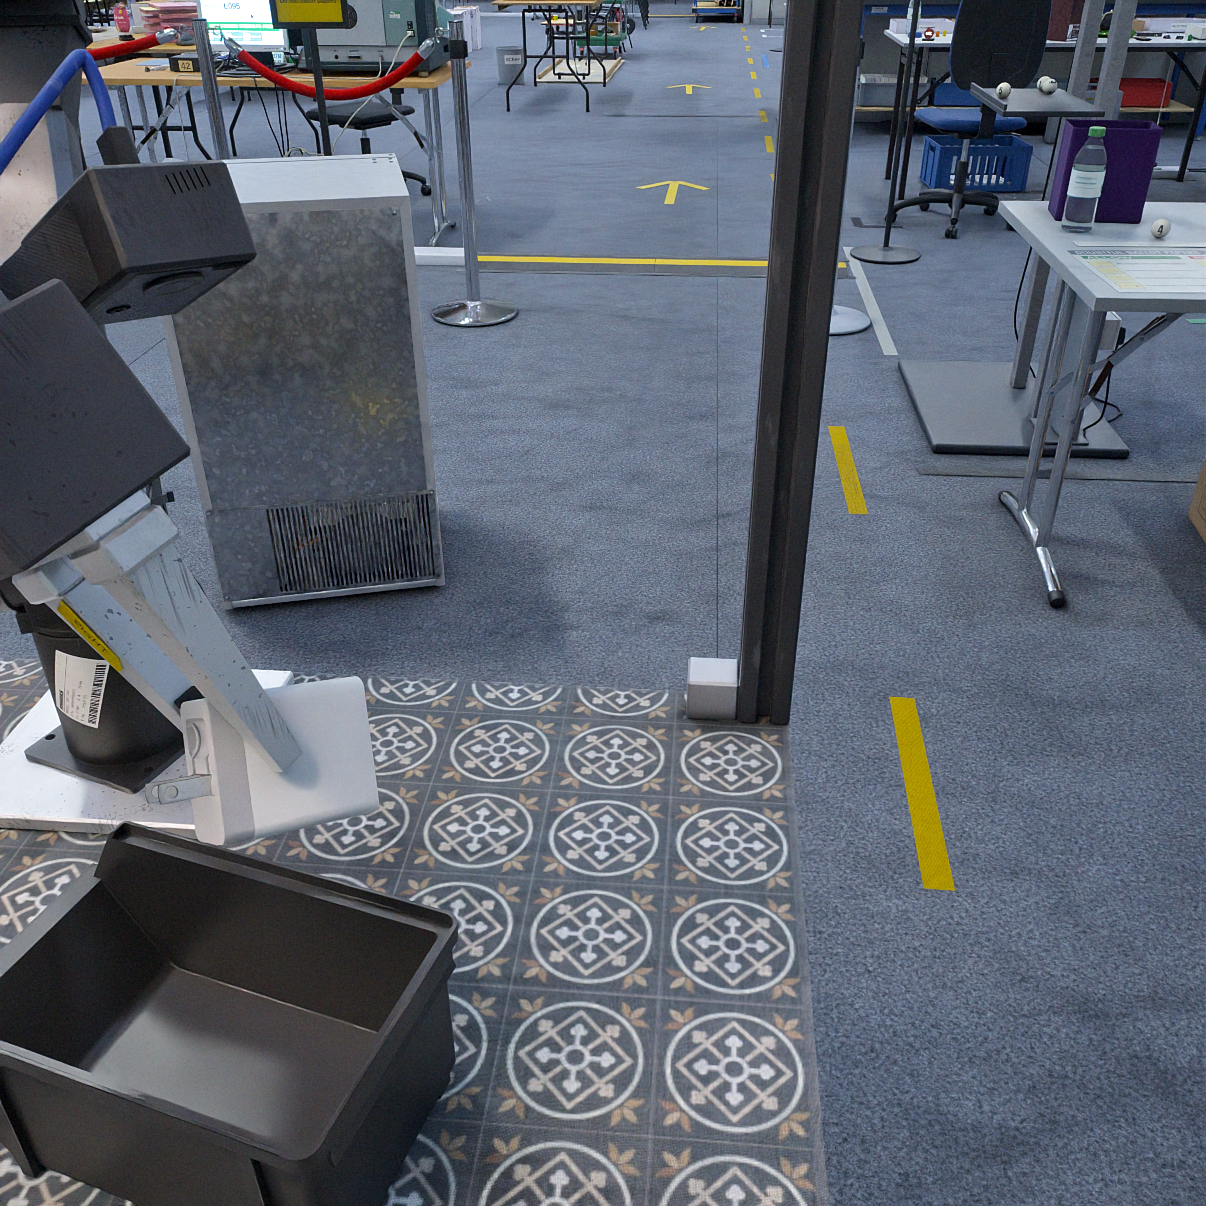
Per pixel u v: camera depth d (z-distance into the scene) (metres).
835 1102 1.435
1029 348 3.456
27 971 0.446
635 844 0.567
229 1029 0.469
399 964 0.438
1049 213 2.536
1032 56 4.946
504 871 0.551
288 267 2.099
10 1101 0.398
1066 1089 1.450
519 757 0.626
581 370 3.769
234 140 7.159
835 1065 1.481
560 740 0.639
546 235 5.382
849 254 5.055
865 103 7.717
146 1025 0.471
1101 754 2.029
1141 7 7.161
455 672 2.256
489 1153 0.426
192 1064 0.454
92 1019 0.461
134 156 0.358
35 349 0.308
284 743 0.364
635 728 0.648
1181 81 8.022
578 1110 0.441
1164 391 3.578
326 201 2.055
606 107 9.023
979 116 5.234
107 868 0.476
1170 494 2.941
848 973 1.609
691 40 13.915
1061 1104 1.432
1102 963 1.624
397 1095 0.403
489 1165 0.422
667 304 4.412
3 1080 0.392
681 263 4.874
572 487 2.991
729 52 12.660
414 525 2.614
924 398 3.455
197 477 2.268
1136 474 3.041
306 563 2.566
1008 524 2.799
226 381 2.182
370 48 4.662
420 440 2.330
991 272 4.788
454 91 3.883
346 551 2.447
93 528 0.315
